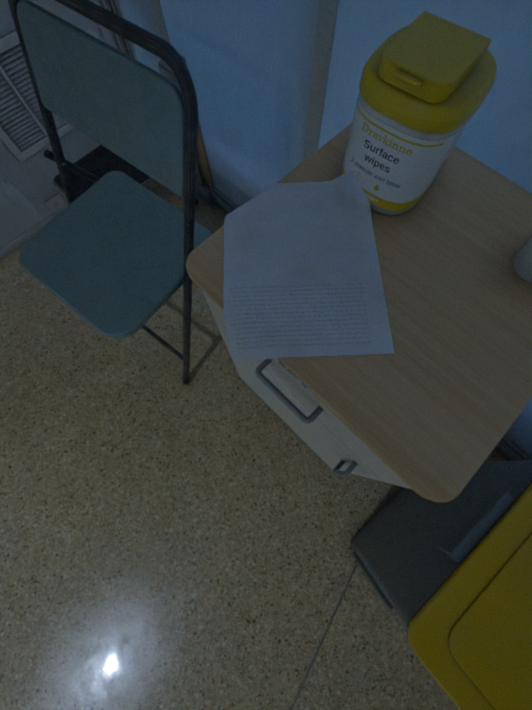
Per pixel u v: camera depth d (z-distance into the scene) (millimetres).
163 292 755
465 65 308
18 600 965
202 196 1402
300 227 458
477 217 460
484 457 359
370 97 346
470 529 531
